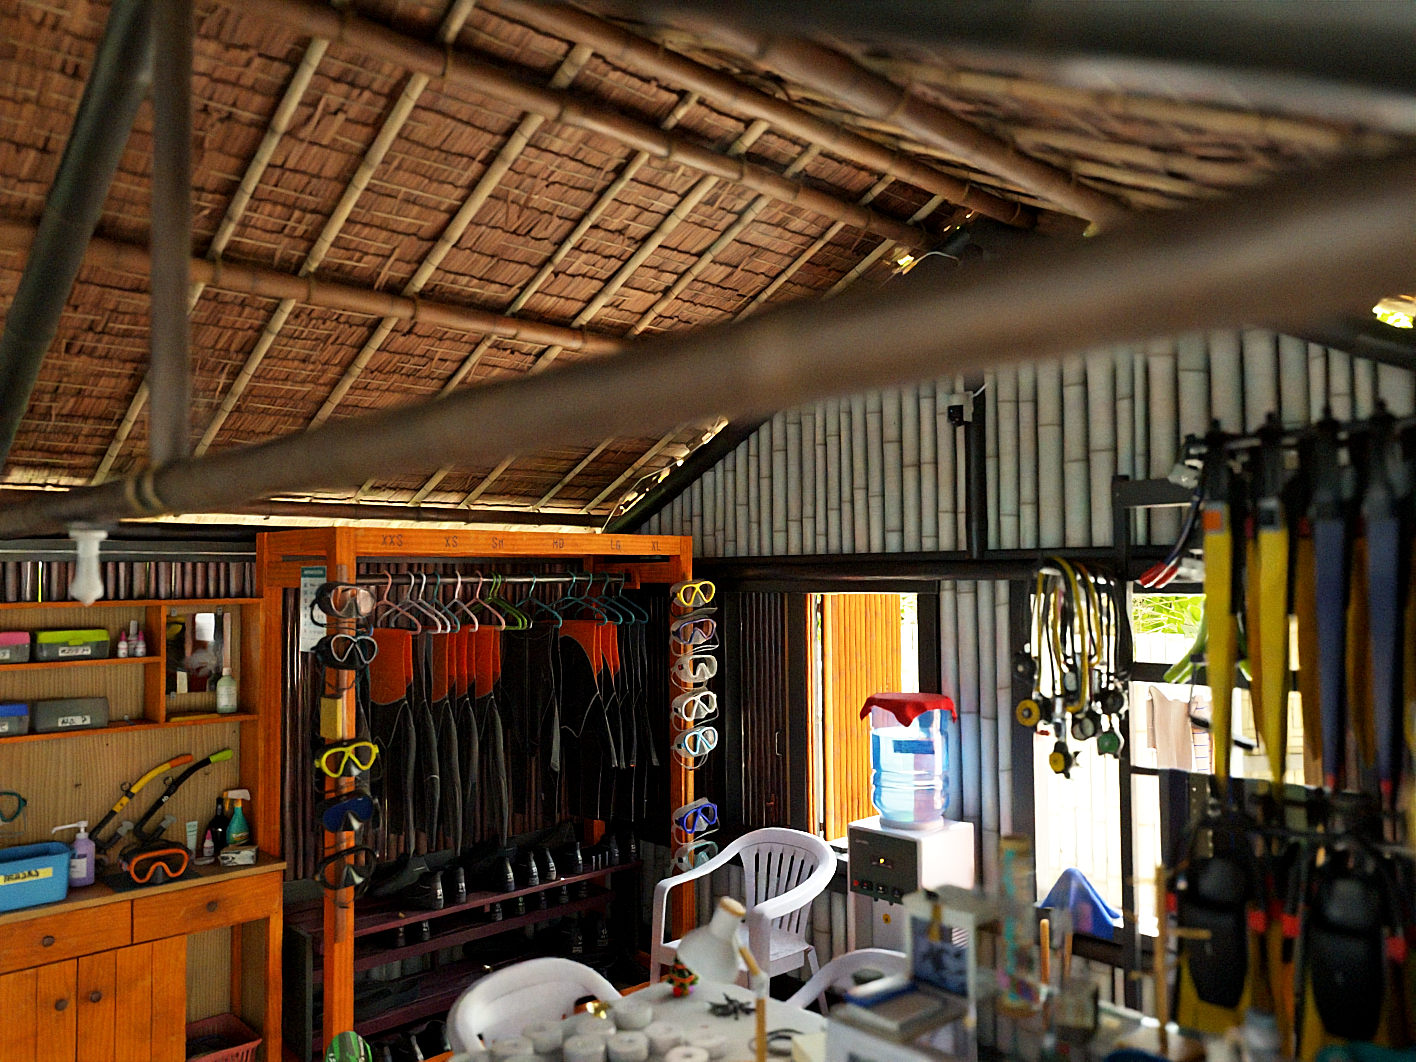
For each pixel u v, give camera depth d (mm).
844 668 4554
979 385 3818
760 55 1777
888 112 2006
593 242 3474
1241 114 1536
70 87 2394
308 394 3722
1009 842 1973
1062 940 1799
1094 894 3466
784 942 4195
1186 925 1993
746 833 4620
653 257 3646
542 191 3178
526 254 3420
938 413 3976
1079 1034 1821
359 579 3925
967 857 3678
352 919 3522
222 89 2524
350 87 2637
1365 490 2164
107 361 3241
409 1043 3757
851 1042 1906
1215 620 1963
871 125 2881
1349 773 3051
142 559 3820
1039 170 2358
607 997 2974
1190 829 3017
